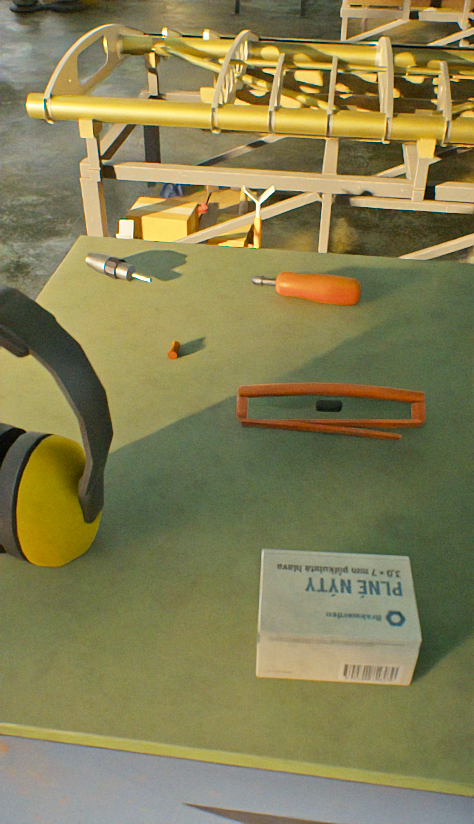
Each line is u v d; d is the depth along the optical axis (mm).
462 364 684
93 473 428
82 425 400
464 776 385
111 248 858
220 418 615
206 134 4220
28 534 440
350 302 749
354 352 696
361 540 512
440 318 748
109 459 572
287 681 426
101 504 465
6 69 5249
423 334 723
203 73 5262
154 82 2644
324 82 2468
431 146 1905
